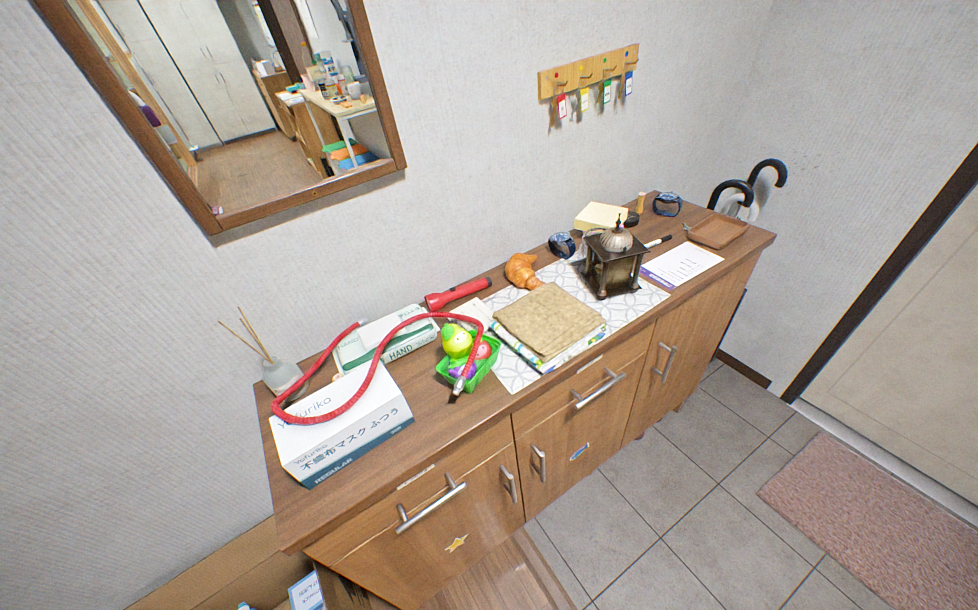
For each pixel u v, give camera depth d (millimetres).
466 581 1163
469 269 908
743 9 929
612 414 994
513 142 779
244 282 642
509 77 697
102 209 494
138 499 761
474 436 627
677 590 1082
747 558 1116
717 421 1440
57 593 779
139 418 672
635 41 806
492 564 1187
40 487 644
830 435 1348
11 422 569
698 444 1384
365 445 590
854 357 1234
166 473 763
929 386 1099
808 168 1065
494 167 788
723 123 1148
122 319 574
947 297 981
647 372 961
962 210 891
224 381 722
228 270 617
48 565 733
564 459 983
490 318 780
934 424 1130
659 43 845
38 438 601
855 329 1189
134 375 628
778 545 1129
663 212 1010
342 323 795
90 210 488
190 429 738
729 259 841
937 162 855
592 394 743
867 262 1047
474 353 637
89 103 438
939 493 1171
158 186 512
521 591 1126
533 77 724
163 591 880
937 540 1082
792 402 1437
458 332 635
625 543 1183
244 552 964
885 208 965
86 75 425
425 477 637
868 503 1170
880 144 920
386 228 730
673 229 956
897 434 1229
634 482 1315
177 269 577
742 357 1542
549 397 728
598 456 1142
